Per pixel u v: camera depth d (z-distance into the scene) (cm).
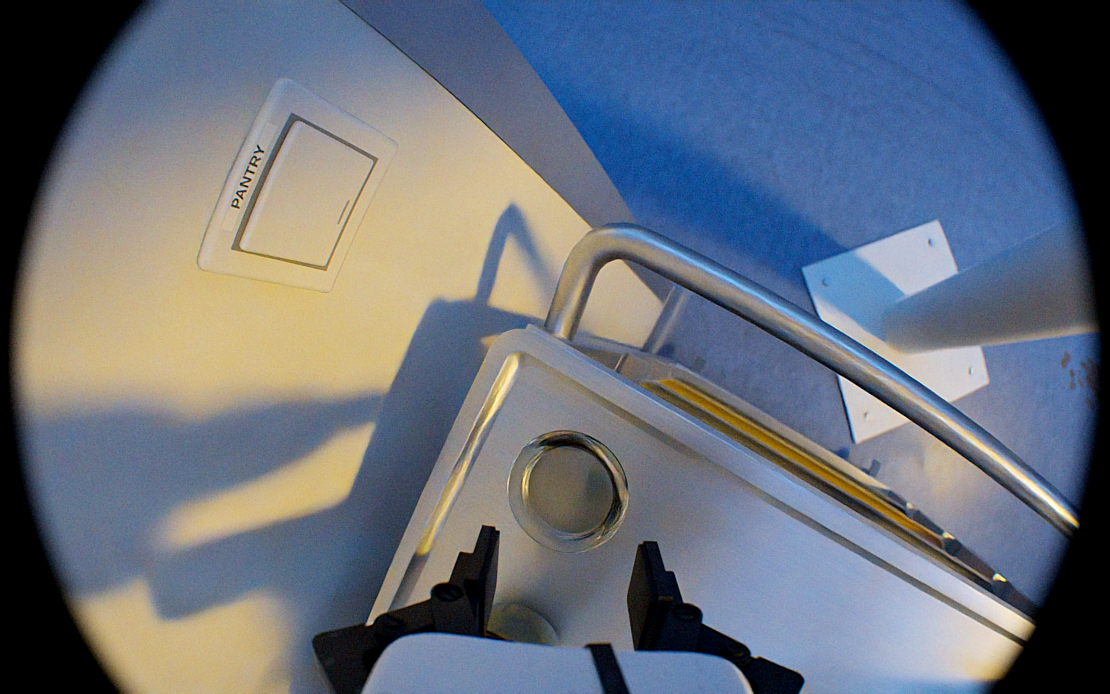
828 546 21.9
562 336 31.4
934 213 92.8
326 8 14.2
